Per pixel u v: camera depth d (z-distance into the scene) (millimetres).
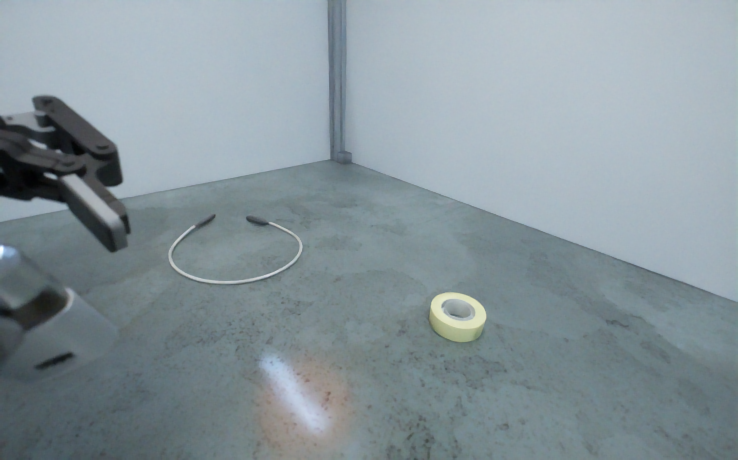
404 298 380
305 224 540
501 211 588
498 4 493
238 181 713
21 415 246
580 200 487
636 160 424
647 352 319
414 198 656
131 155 594
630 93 409
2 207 510
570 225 507
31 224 512
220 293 379
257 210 583
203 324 334
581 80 443
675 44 368
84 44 501
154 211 567
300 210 589
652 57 385
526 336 333
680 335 341
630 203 442
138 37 539
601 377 292
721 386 287
